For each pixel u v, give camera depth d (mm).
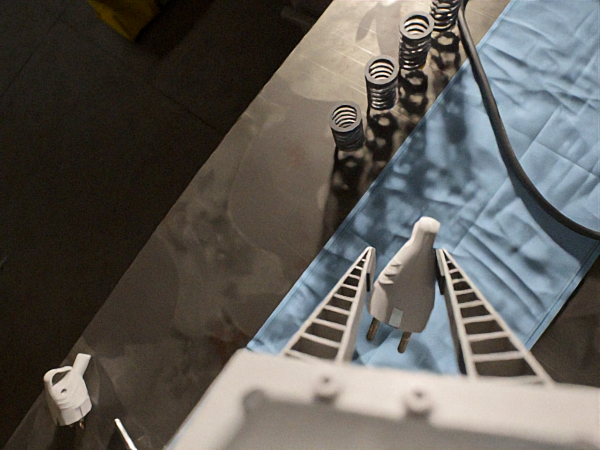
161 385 314
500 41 286
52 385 302
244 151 335
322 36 337
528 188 253
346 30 331
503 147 265
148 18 1607
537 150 262
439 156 282
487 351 100
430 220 154
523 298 246
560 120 261
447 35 301
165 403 309
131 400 319
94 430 325
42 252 1564
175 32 1591
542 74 271
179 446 52
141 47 1637
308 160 315
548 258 246
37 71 1846
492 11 294
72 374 314
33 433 345
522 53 279
